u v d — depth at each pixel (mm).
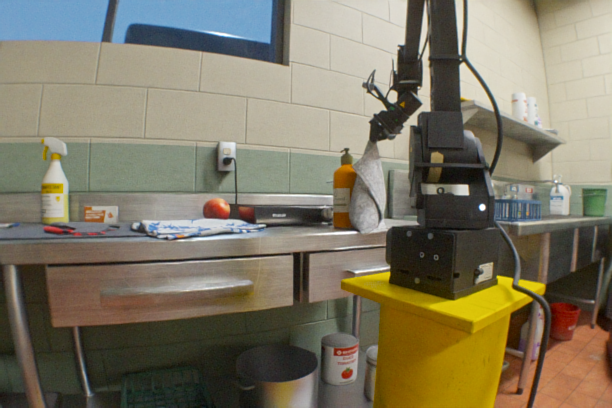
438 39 338
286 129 1403
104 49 1019
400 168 1732
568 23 2384
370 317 1687
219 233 698
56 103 955
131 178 1113
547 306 254
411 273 333
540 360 253
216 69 1237
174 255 603
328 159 1512
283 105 1389
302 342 1496
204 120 1231
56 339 986
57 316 499
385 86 1660
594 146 2354
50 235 556
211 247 638
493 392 303
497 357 294
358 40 1564
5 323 888
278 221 916
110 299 520
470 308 265
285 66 1382
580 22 2273
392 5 1671
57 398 814
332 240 773
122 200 1082
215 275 648
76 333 962
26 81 888
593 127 2344
